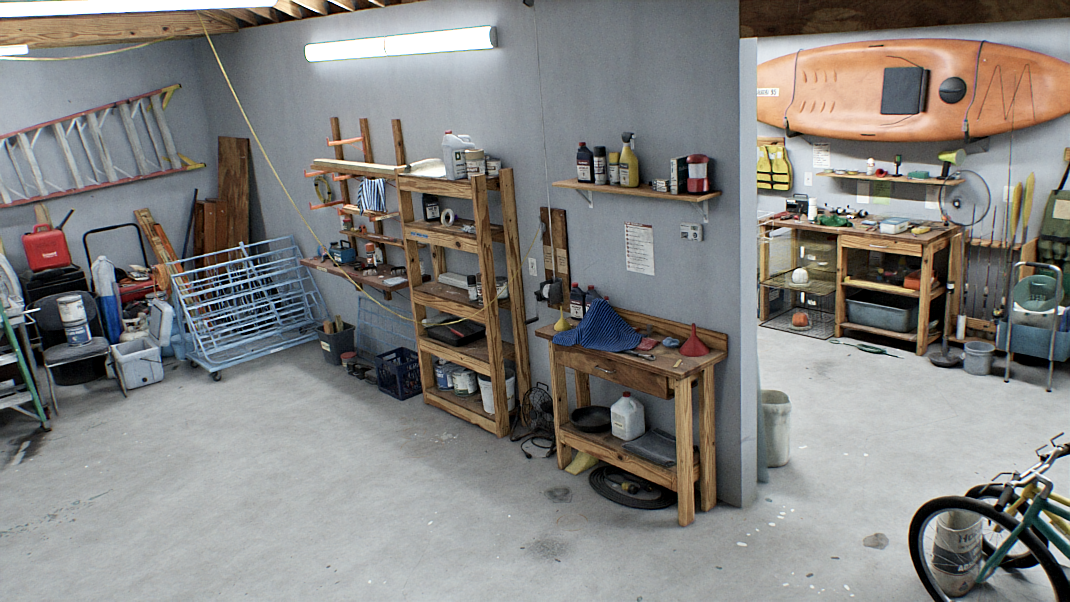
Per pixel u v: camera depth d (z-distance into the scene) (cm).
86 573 438.1
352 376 674.5
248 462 544.6
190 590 416.7
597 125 453.0
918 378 585.7
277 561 434.7
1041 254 585.6
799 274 668.8
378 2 568.7
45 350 659.0
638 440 462.2
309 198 732.9
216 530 468.3
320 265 664.8
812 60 661.9
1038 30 561.3
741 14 370.9
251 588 414.3
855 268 680.5
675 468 434.2
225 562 437.6
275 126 746.1
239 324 743.5
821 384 589.0
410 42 551.4
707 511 447.3
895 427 520.1
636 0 411.6
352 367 672.2
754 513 442.0
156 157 832.4
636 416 465.2
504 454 527.1
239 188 814.8
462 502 476.0
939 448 491.3
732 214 402.0
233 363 690.0
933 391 564.2
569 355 465.1
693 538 424.9
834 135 658.8
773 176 730.4
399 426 578.3
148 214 829.2
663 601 380.2
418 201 604.3
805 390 581.7
